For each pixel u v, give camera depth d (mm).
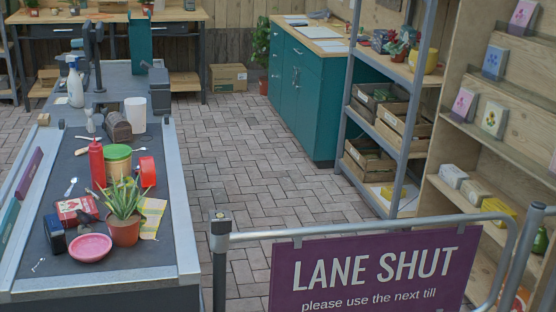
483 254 2701
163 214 1653
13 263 1391
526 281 2428
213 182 3655
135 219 1484
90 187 1812
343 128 3622
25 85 4790
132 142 2180
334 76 3538
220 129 4577
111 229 1455
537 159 2039
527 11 2247
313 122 3742
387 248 1541
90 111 2238
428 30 2455
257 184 3634
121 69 3229
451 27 2942
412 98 2617
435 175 2712
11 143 4240
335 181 3692
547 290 1756
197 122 4729
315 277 1545
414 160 3443
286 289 1547
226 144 4274
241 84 5516
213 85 5459
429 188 2767
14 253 1432
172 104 5177
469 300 2547
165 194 1773
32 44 5208
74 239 1467
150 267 1401
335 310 1621
